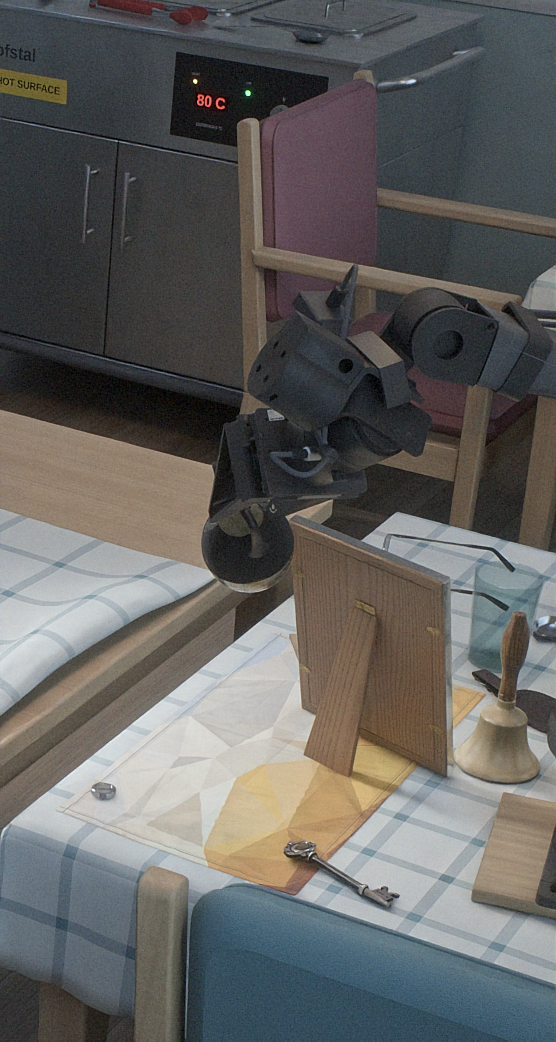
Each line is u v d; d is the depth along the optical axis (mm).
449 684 2056
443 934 1881
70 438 2885
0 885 2037
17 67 4722
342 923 1612
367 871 1965
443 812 2063
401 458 3895
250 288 3921
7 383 5213
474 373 1713
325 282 4103
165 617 2420
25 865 2016
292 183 3907
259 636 2378
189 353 4750
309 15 4660
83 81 4650
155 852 1977
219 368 4724
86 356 4874
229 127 4507
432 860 1986
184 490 2745
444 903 1924
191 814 2037
